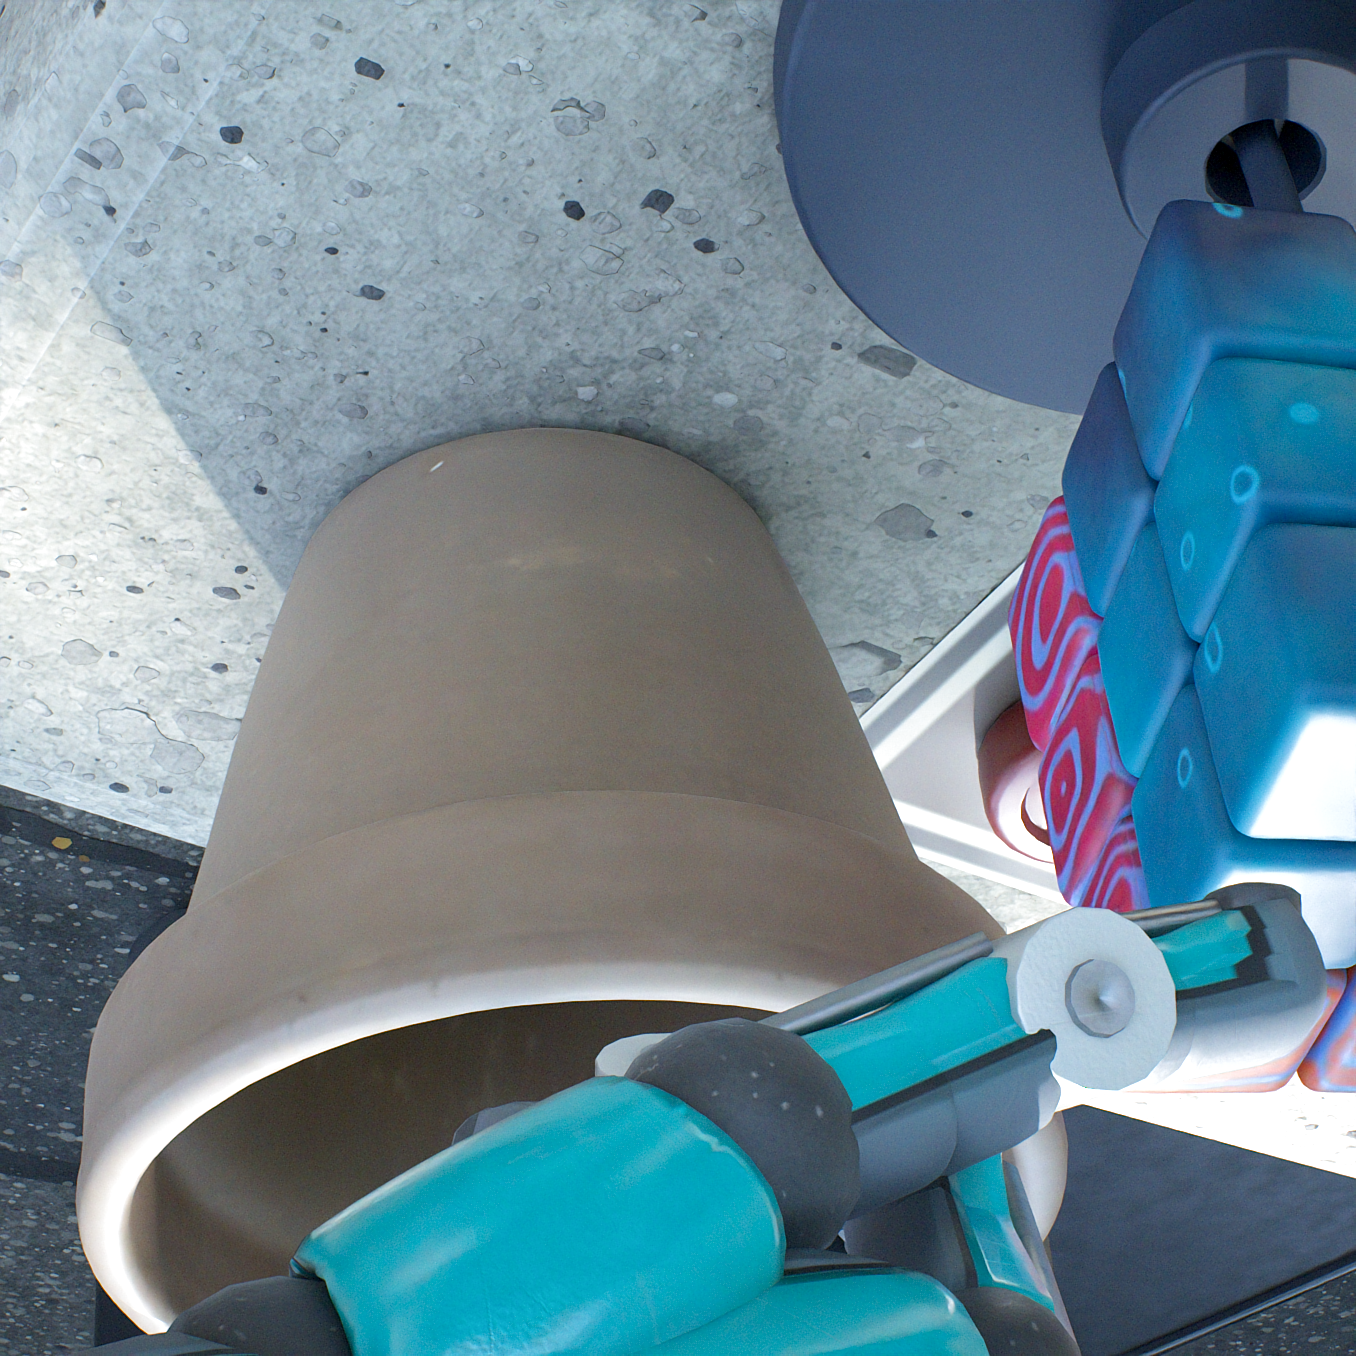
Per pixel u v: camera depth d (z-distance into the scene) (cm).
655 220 33.9
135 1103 30.0
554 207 33.6
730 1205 14.8
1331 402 23.9
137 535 37.5
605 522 34.4
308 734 32.8
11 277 34.1
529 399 36.1
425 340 35.1
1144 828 25.2
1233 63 29.7
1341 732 22.1
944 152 31.9
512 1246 14.2
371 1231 14.4
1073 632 27.6
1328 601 22.5
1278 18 30.0
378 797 31.0
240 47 31.4
